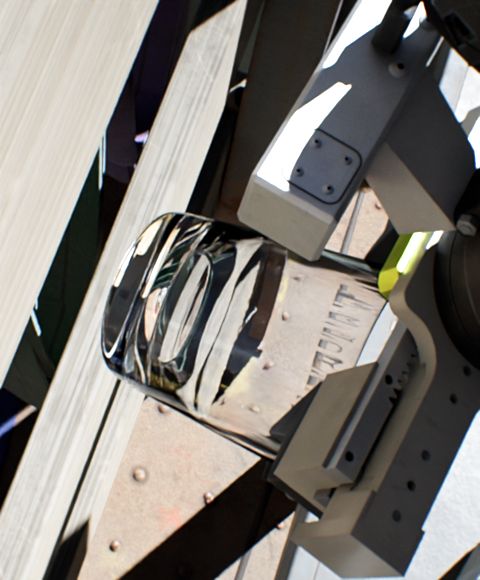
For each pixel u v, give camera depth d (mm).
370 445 405
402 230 405
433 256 415
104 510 1458
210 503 1472
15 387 981
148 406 1502
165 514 1463
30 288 388
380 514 389
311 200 355
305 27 968
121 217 748
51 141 343
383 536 388
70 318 973
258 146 1142
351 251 1591
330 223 355
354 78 372
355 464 401
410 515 393
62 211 398
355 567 402
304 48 992
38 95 308
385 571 392
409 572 636
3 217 316
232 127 1135
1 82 277
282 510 1478
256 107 1087
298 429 431
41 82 306
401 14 361
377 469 397
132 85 871
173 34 1005
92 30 347
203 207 1108
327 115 366
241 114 1105
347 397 417
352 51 375
